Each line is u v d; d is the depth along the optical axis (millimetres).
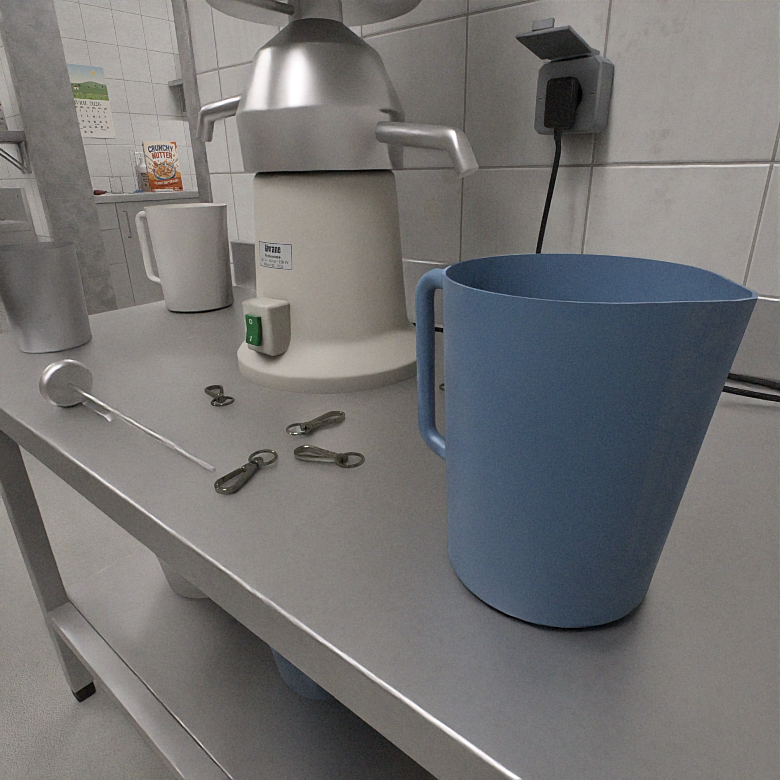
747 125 590
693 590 322
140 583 1059
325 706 807
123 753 994
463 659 280
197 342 819
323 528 386
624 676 269
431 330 378
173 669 872
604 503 258
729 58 582
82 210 1935
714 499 410
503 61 736
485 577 304
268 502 418
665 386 234
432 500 416
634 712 251
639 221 689
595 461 248
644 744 237
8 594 1382
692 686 263
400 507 408
